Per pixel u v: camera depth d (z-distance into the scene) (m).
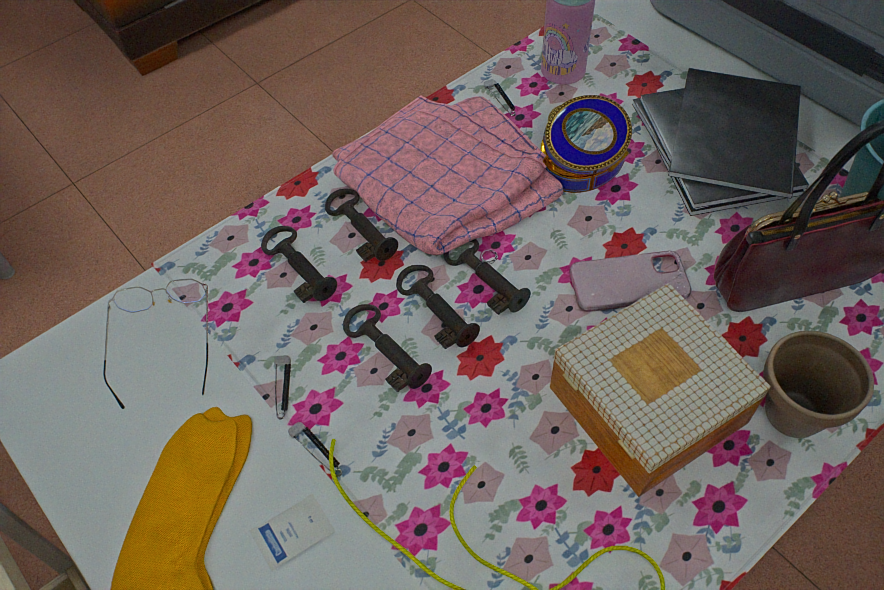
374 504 0.951
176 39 2.499
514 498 0.950
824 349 0.961
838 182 1.210
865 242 1.035
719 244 1.151
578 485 0.957
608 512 0.938
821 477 0.955
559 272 1.131
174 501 0.940
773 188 1.158
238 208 2.208
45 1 2.747
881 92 1.190
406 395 1.030
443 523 0.936
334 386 1.039
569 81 1.337
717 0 1.309
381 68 2.513
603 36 1.411
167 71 2.531
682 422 0.899
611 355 0.949
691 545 0.914
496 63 1.378
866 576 1.623
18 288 2.077
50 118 2.426
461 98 1.332
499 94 1.335
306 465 0.981
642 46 1.393
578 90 1.336
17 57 2.587
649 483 0.926
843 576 1.625
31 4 2.740
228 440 0.983
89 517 0.951
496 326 1.084
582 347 0.956
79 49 2.601
